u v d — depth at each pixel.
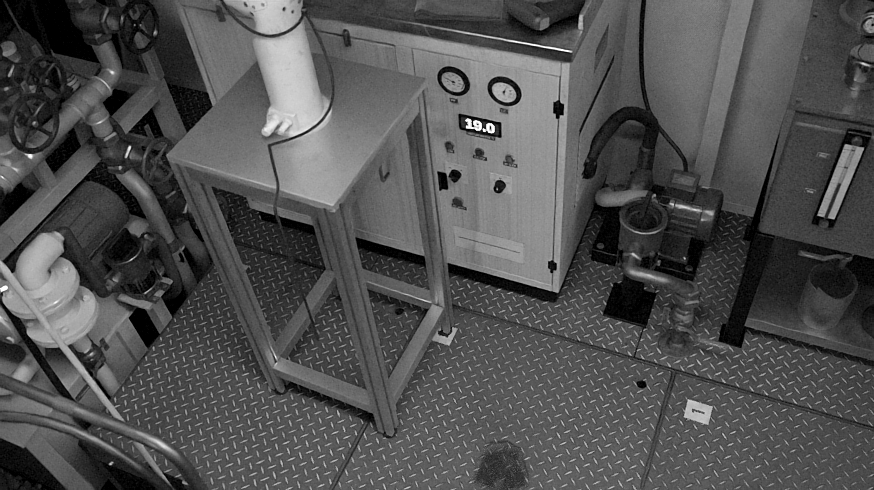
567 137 1.771
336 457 2.016
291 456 2.027
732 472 1.913
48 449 2.212
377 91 1.594
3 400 2.202
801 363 2.089
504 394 2.096
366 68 1.646
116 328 2.334
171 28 2.849
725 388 2.059
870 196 1.645
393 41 1.754
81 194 2.196
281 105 1.489
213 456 2.044
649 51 2.155
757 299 2.125
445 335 2.223
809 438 1.954
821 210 1.700
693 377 2.088
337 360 2.204
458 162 1.951
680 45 2.105
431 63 1.757
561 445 1.991
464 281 2.350
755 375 2.076
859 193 1.650
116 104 3.025
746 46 2.034
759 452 1.940
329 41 1.834
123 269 2.158
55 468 2.256
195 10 1.935
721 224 2.416
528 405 2.070
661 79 2.203
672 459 1.945
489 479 1.947
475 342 2.208
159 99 2.441
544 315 2.250
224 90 2.111
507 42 1.621
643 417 2.023
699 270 2.310
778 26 1.963
